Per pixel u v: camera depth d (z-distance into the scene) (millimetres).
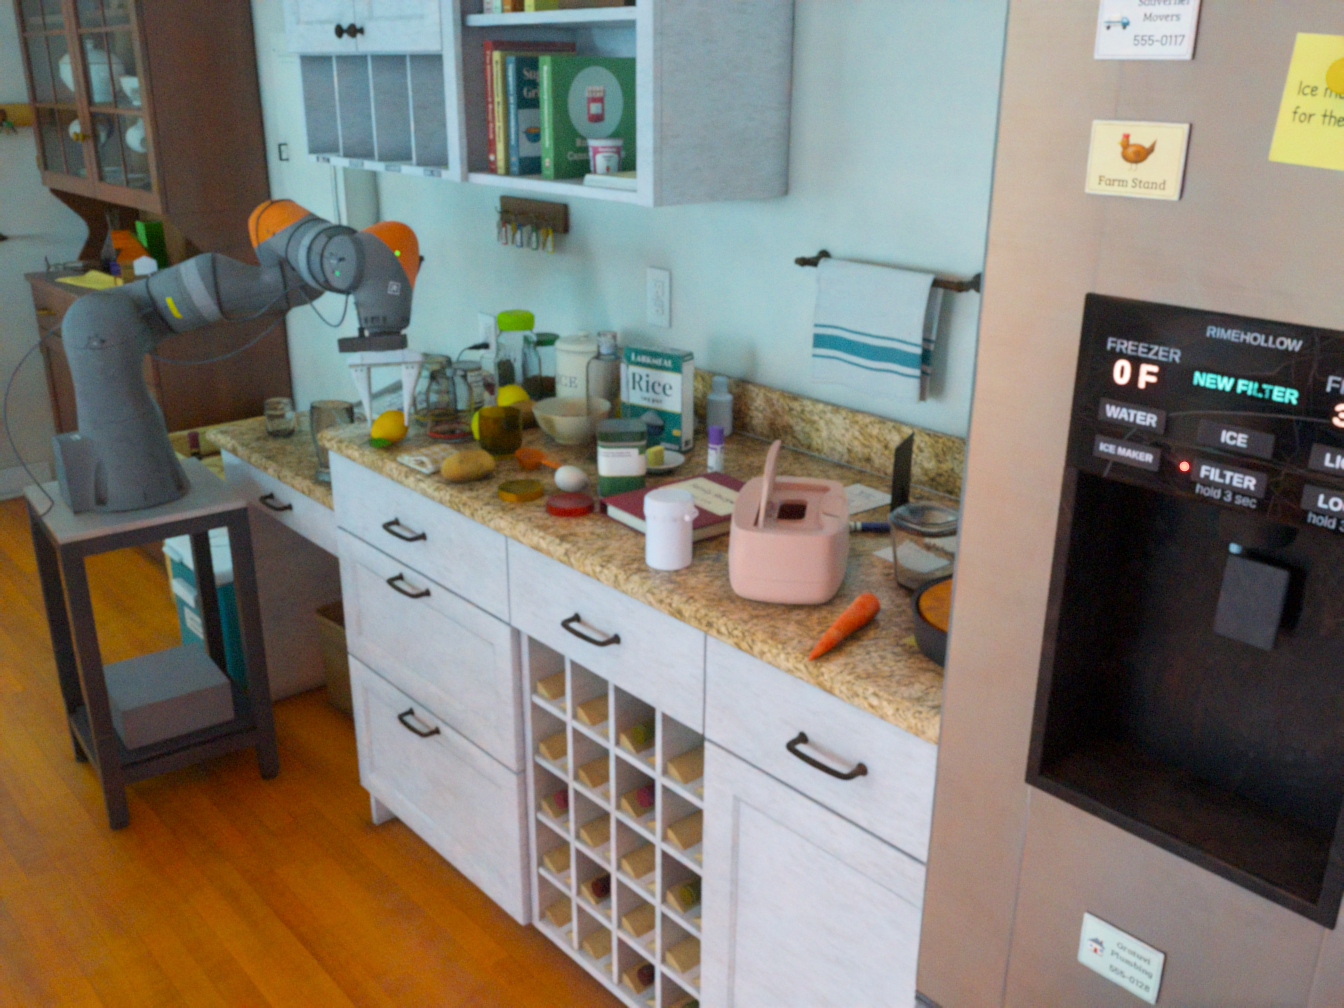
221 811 2727
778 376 2289
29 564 4069
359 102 2757
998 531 992
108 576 3977
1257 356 799
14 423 4651
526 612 1951
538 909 2199
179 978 2226
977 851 1087
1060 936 1038
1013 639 1005
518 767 2100
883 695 1385
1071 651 993
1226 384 819
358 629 2474
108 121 4499
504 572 1975
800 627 1546
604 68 2251
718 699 1626
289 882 2491
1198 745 1004
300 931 2350
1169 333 841
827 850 1528
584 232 2633
